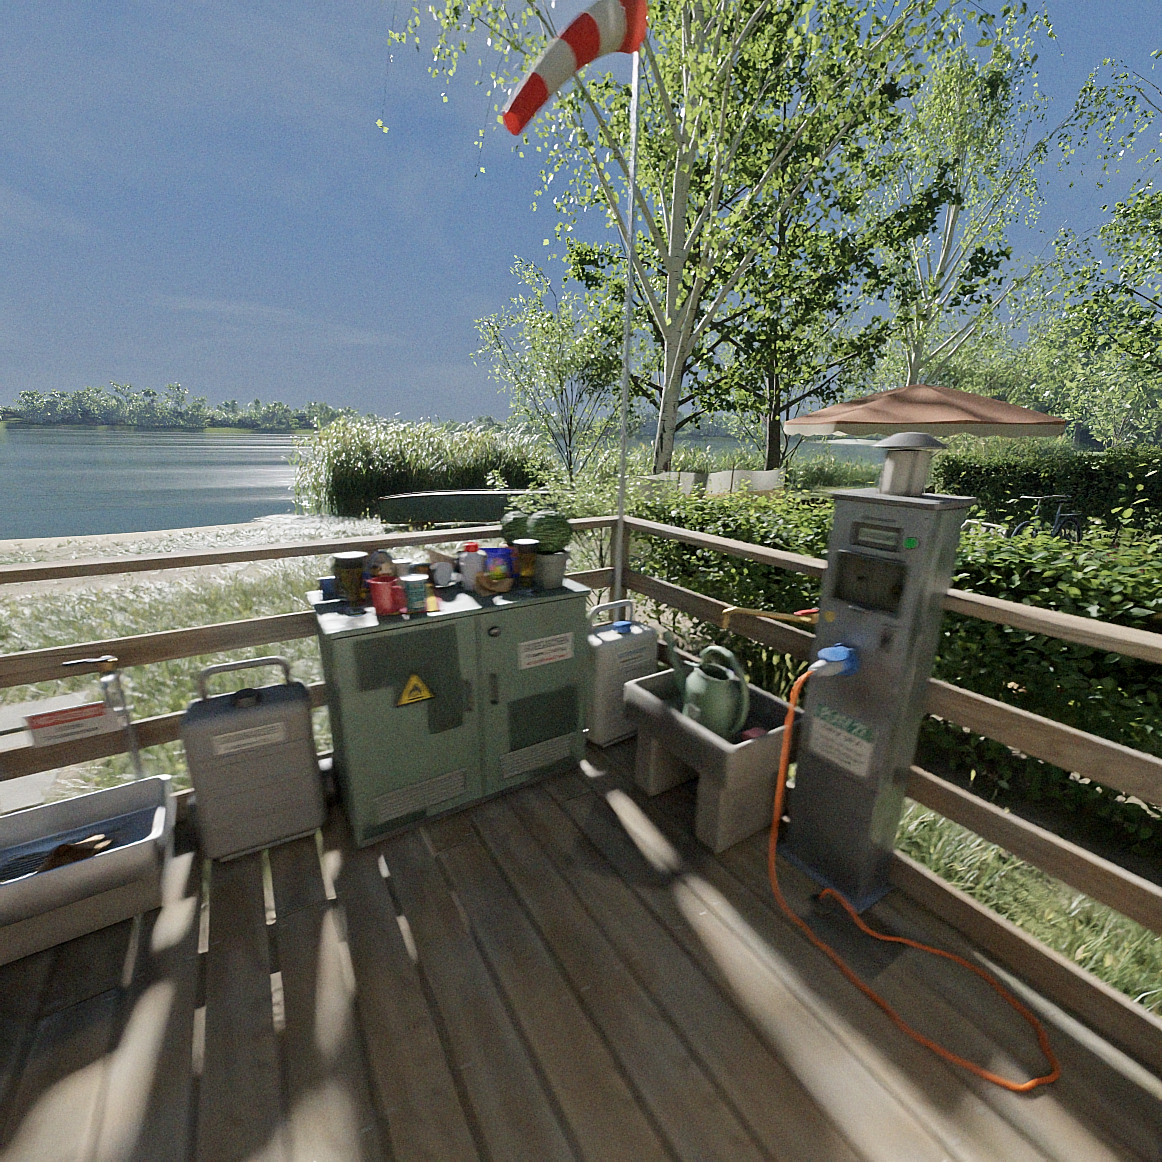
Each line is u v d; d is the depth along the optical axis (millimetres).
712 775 1622
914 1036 1216
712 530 4328
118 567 1543
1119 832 2558
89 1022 1233
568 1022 1231
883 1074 1151
